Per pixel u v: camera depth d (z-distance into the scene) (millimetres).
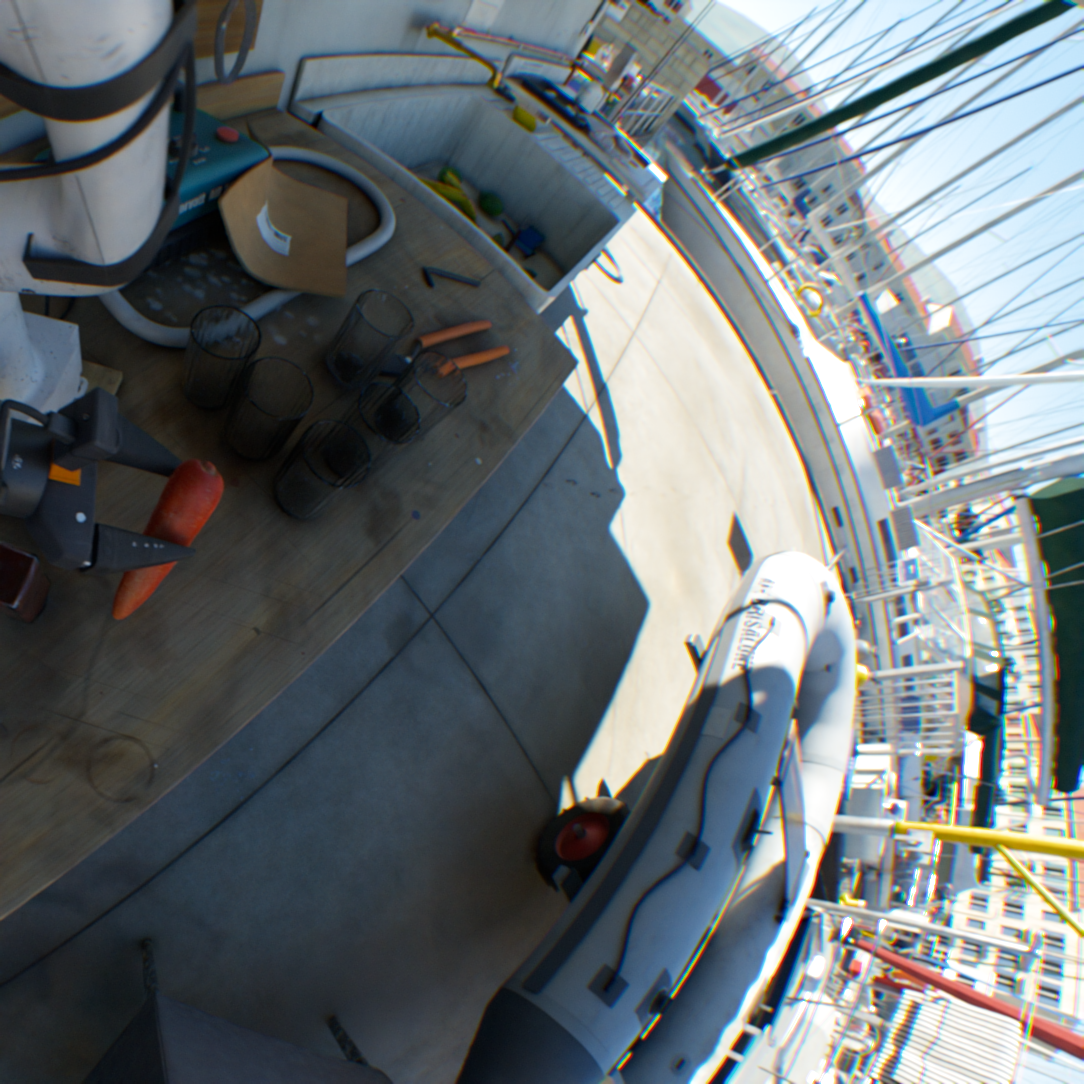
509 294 545
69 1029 1182
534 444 1430
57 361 418
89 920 1233
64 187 166
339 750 1293
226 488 496
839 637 511
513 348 529
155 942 1223
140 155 142
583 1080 437
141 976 1208
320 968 1203
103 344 520
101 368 499
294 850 1256
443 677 1318
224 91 528
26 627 477
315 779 1283
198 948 1219
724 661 725
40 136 488
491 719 1299
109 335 522
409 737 1296
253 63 503
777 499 1446
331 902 1232
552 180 708
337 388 513
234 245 472
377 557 486
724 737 623
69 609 479
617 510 1399
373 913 1224
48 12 68
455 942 1200
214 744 461
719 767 599
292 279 507
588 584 1357
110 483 496
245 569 484
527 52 566
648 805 729
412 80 633
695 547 1383
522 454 1423
